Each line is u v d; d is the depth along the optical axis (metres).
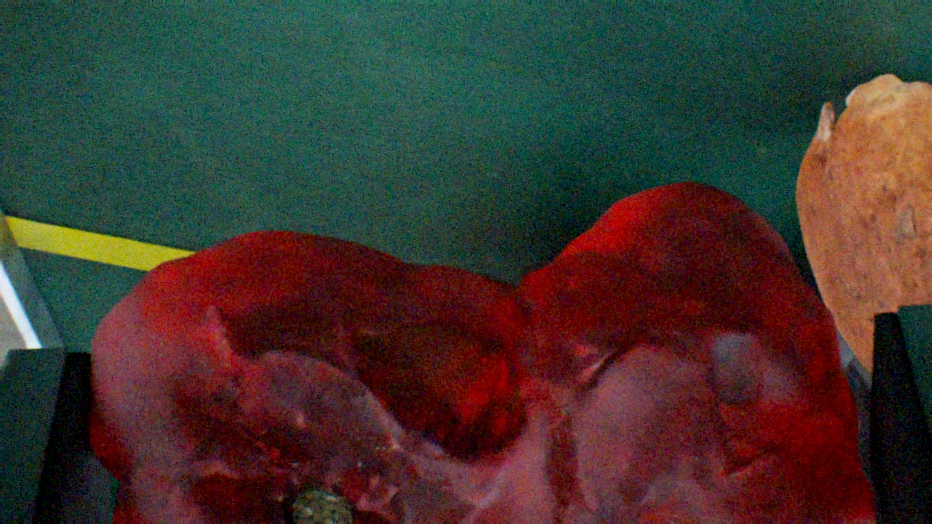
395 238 0.373
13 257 0.392
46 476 0.211
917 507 0.205
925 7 0.284
